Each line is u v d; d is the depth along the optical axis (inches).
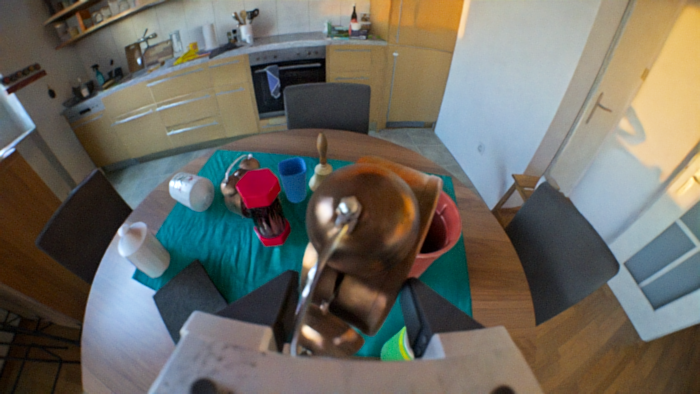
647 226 31.55
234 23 63.78
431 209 4.31
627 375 25.24
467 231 21.72
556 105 35.03
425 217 4.20
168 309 14.52
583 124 37.64
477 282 18.05
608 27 20.18
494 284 17.83
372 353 14.19
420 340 3.06
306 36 63.51
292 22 69.12
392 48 63.48
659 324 25.65
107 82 51.86
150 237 15.33
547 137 40.94
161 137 67.84
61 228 15.92
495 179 60.19
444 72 71.64
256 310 2.94
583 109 34.93
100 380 9.17
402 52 64.84
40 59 28.90
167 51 61.34
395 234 3.34
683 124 20.83
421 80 73.34
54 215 15.26
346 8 68.37
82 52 45.43
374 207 3.31
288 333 3.25
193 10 54.87
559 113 35.95
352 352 4.39
